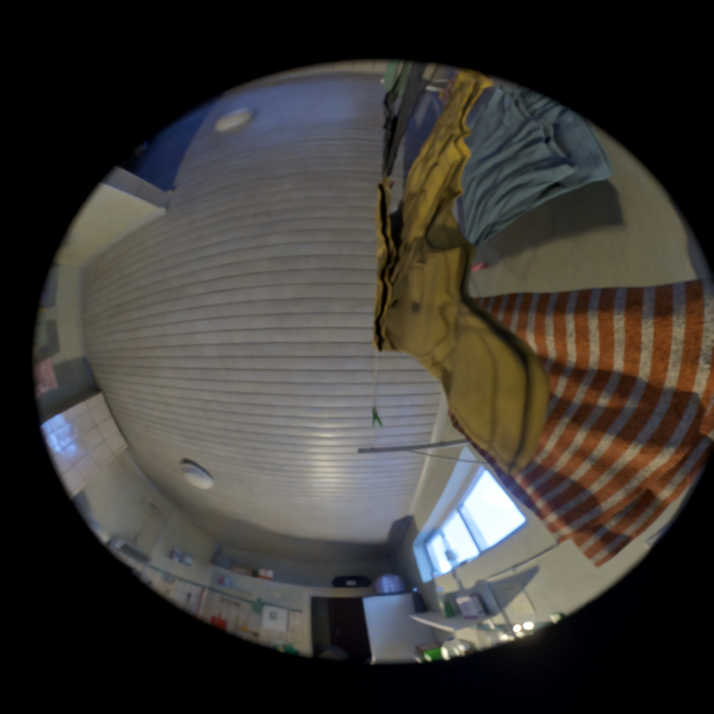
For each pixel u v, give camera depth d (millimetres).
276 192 473
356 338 704
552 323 158
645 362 62
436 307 124
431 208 129
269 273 587
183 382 649
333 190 508
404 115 105
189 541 837
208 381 669
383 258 207
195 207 406
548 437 160
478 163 194
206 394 684
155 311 524
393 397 795
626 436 68
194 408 695
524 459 54
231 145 281
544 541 186
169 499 926
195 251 491
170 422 694
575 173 63
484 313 77
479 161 190
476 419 79
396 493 1021
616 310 82
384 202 204
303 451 832
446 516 828
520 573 171
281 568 1301
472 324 83
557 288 284
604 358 105
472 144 170
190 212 410
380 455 890
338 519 1082
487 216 241
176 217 394
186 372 639
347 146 419
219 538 1262
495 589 189
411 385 788
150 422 671
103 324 424
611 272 153
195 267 515
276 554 1439
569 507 100
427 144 86
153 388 623
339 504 1007
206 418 720
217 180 375
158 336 562
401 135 144
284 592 860
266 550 1374
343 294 650
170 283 506
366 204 547
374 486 970
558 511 107
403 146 441
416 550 950
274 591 827
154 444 717
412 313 182
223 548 1291
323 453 848
